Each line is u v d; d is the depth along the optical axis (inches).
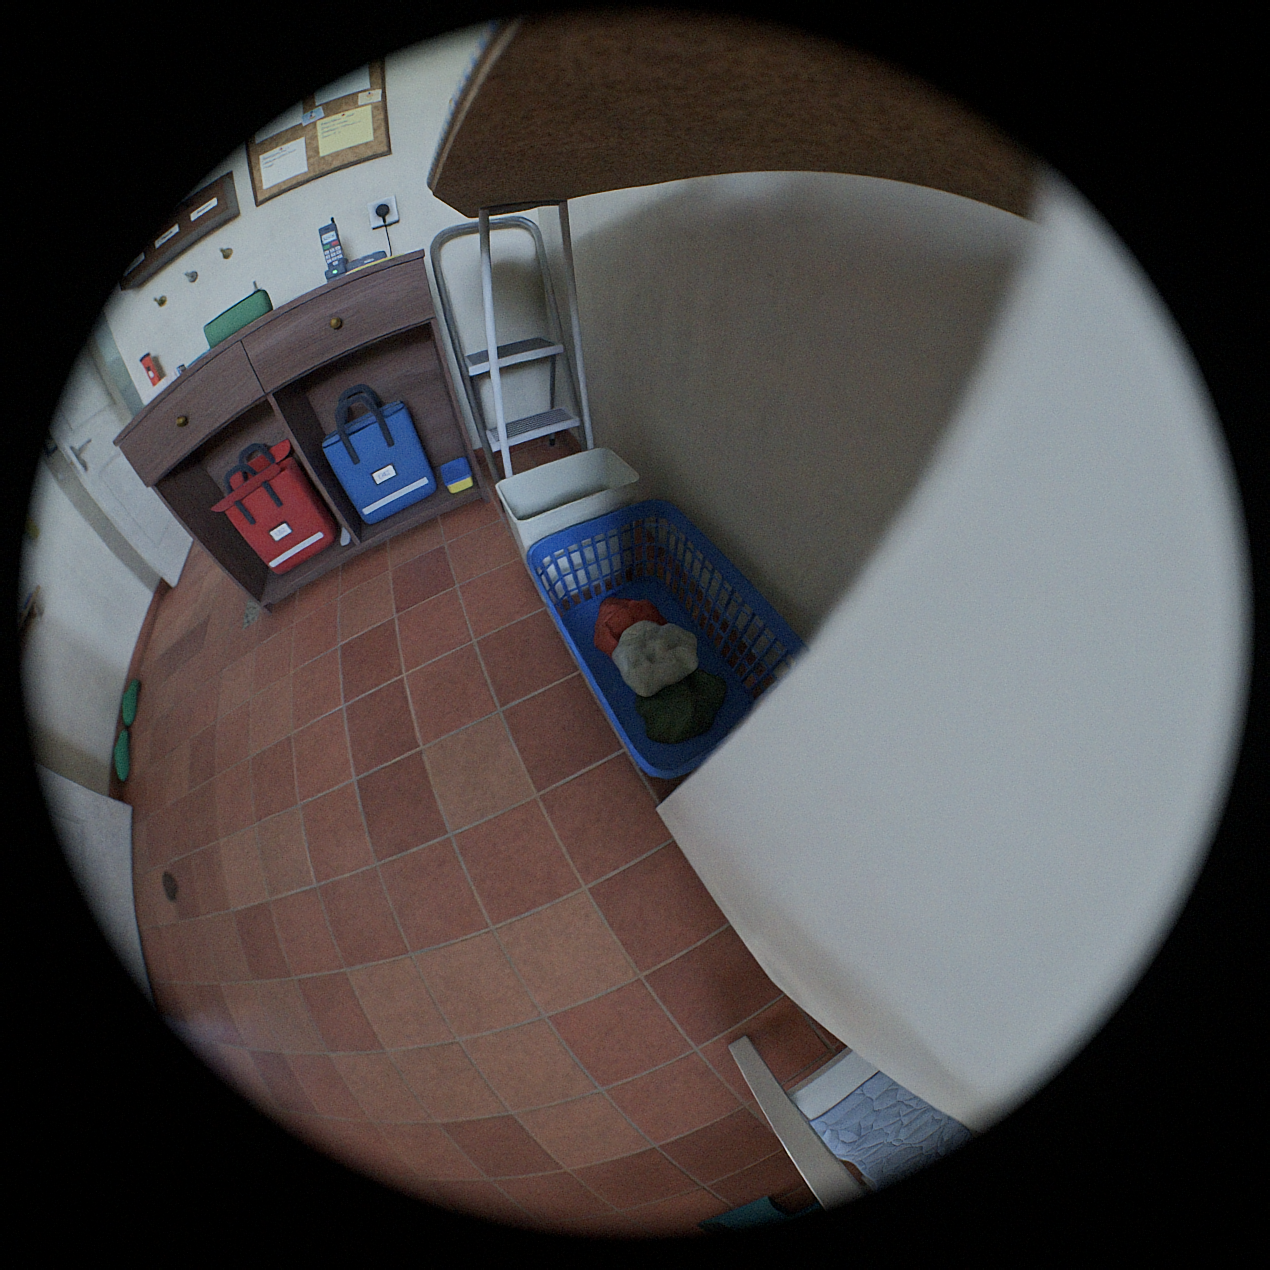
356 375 29.56
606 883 21.65
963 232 4.34
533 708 29.19
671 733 27.15
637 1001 16.43
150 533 30.34
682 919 20.12
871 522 15.98
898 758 2.44
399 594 35.89
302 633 32.67
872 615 2.27
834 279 10.21
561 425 39.53
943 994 2.06
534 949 18.48
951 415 9.60
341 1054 9.01
